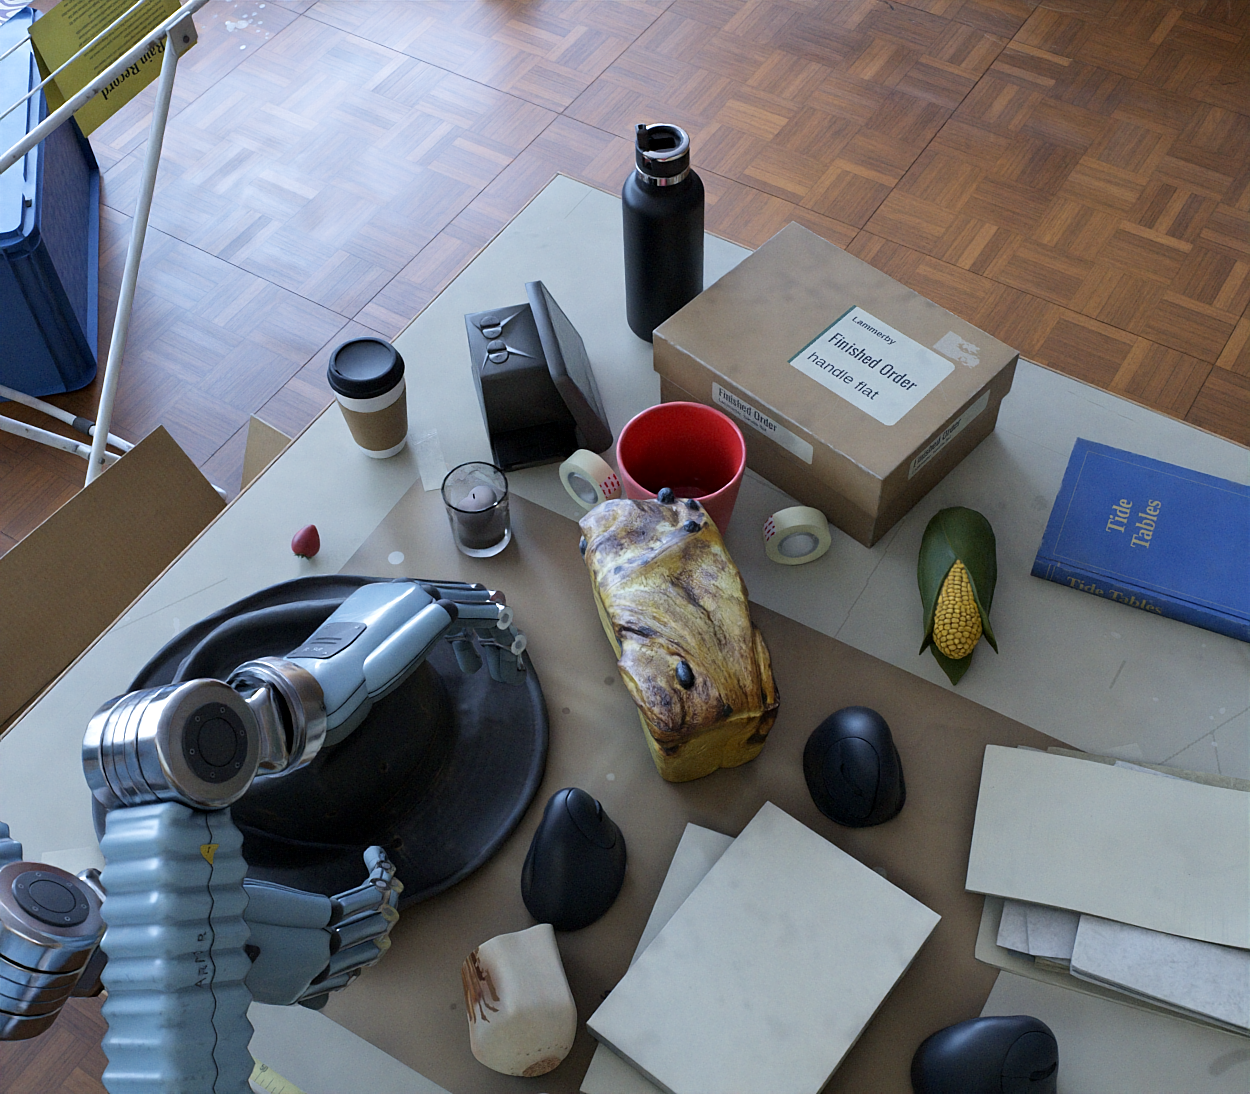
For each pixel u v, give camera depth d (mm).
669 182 1327
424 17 3092
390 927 998
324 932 937
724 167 2790
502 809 1177
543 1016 1026
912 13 3050
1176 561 1277
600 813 1122
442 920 1131
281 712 837
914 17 3041
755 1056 1024
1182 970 1069
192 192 2794
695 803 1181
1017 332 2521
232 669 1125
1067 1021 1073
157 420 2464
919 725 1216
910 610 1282
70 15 1810
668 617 1114
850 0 3082
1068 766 1165
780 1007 1043
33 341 2418
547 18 3077
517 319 1360
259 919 905
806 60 2970
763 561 1317
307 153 2850
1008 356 1314
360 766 1113
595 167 2801
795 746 1208
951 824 1164
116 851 779
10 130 2408
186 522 1958
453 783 1182
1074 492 1323
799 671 1249
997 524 1333
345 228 2723
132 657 1278
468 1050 1073
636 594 1129
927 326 1339
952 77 2925
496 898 1140
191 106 2944
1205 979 1065
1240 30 2984
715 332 1342
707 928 1078
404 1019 1087
